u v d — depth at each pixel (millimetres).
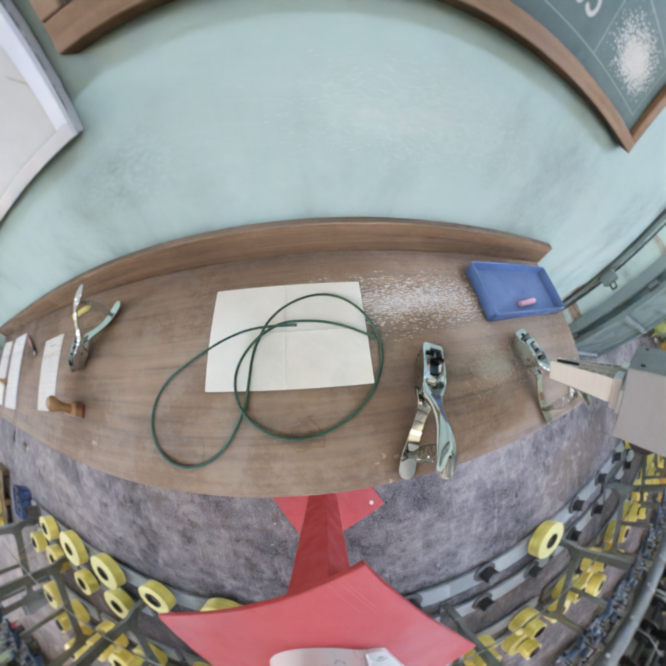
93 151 71
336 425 198
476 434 201
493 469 991
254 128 130
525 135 117
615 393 90
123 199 143
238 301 246
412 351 235
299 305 248
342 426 201
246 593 630
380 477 183
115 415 179
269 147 151
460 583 647
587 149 86
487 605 453
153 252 216
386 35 52
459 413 210
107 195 127
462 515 887
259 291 252
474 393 219
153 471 163
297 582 264
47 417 146
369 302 255
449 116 123
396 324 246
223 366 215
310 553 371
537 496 889
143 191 147
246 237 236
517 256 308
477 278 262
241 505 875
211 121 111
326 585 130
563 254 309
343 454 191
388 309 253
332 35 55
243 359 220
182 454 176
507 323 259
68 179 74
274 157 162
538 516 820
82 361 187
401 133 147
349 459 189
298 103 115
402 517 894
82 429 160
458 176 189
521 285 288
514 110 94
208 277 259
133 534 651
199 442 183
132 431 176
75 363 175
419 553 800
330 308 248
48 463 604
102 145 73
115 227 169
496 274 290
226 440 187
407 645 75
